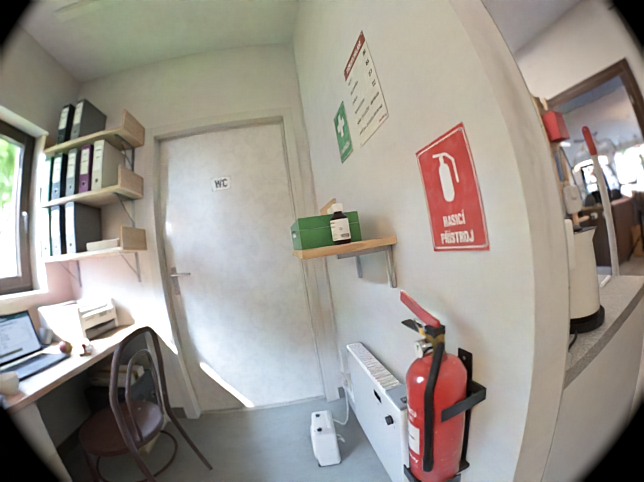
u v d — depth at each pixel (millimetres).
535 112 278
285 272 1645
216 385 1471
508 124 259
